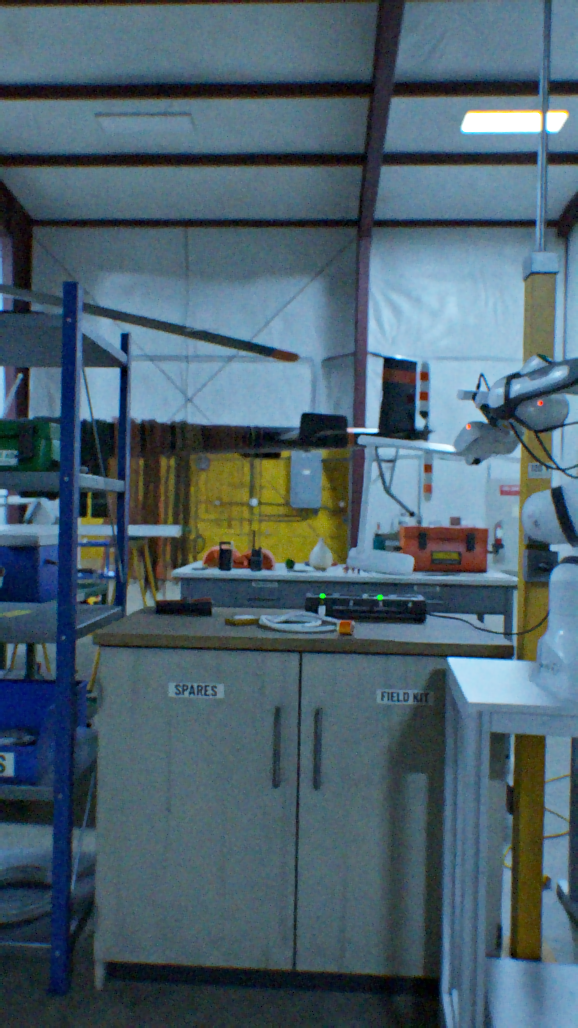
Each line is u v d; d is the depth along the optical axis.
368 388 12.550
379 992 1.795
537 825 1.927
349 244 12.567
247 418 12.656
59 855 1.771
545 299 1.920
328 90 9.069
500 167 10.812
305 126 9.931
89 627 1.918
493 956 1.722
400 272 12.536
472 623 1.991
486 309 12.454
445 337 12.489
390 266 12.538
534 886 1.928
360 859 1.736
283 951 1.746
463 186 11.335
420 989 1.790
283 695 1.743
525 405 1.482
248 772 1.748
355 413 11.847
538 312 1.921
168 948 1.759
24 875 2.069
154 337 12.741
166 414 12.728
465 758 1.275
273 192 11.665
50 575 3.044
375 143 9.044
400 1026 1.684
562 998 1.427
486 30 8.111
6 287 5.554
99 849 1.766
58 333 1.830
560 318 12.391
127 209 12.382
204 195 11.810
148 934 1.761
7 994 1.767
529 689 1.348
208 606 2.083
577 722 1.229
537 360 1.557
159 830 1.759
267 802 1.746
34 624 1.853
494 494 12.390
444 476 12.474
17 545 2.911
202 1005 1.741
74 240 12.795
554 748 3.760
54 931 1.773
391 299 12.522
